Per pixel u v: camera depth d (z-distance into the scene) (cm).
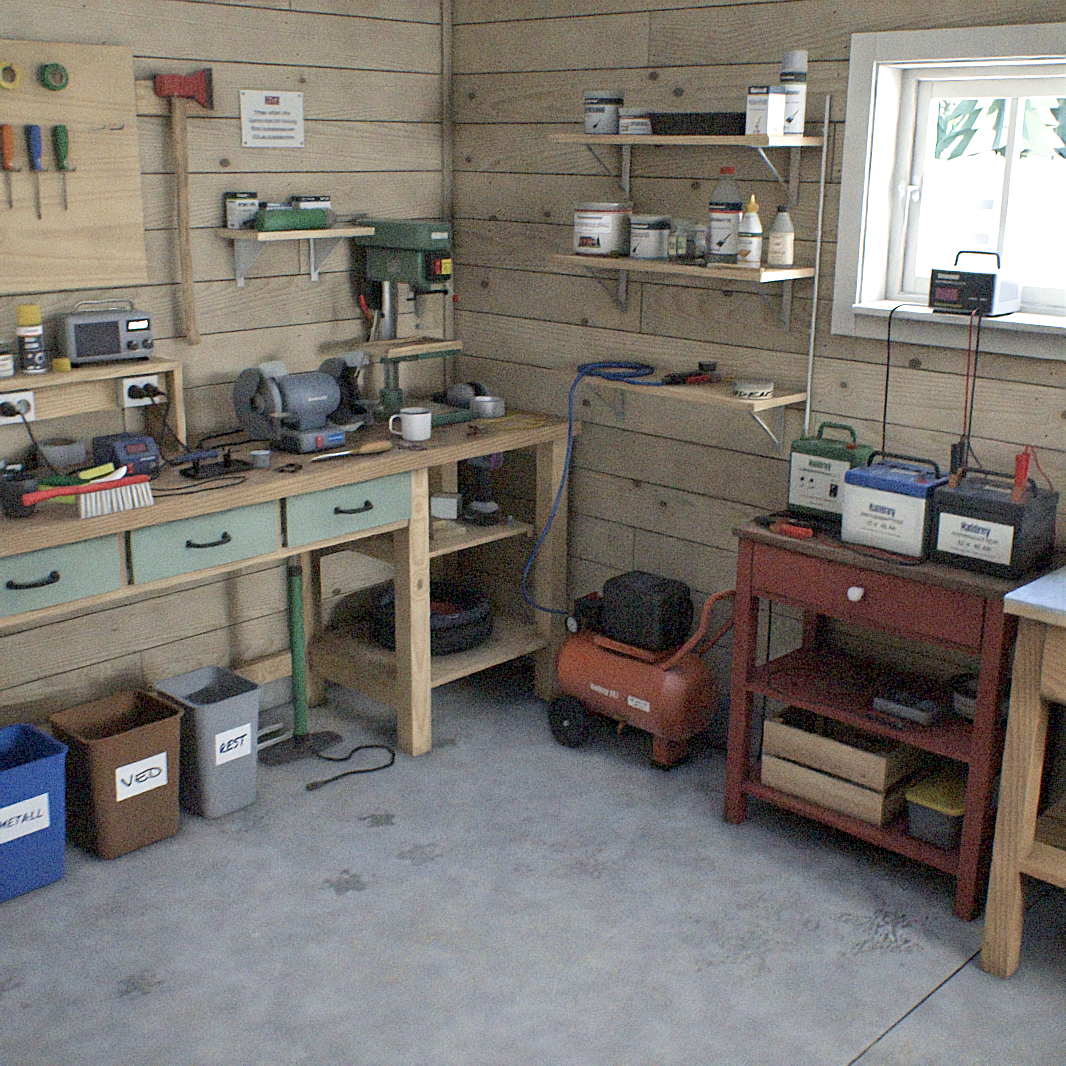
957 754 305.0
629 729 411.7
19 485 294.4
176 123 354.5
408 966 292.2
